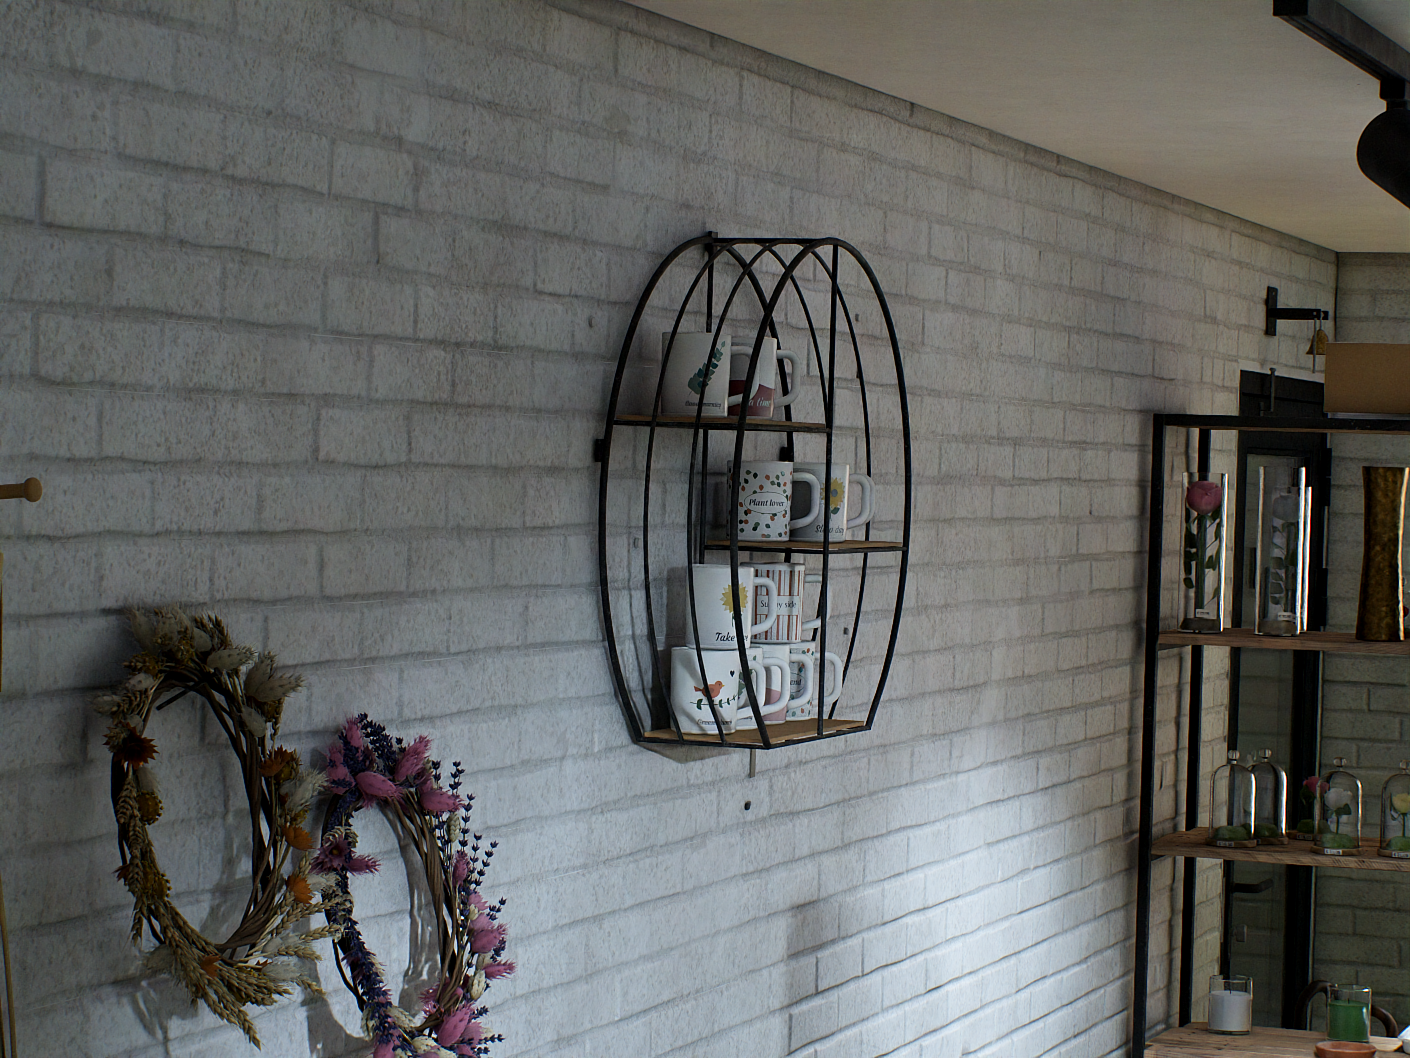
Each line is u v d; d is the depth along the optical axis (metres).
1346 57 4.049
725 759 4.423
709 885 4.392
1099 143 5.575
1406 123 4.241
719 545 4.332
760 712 4.021
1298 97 4.807
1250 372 7.248
